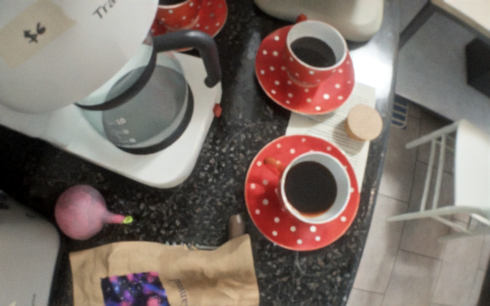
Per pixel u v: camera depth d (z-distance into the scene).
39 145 0.374
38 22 0.087
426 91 1.123
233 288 0.331
